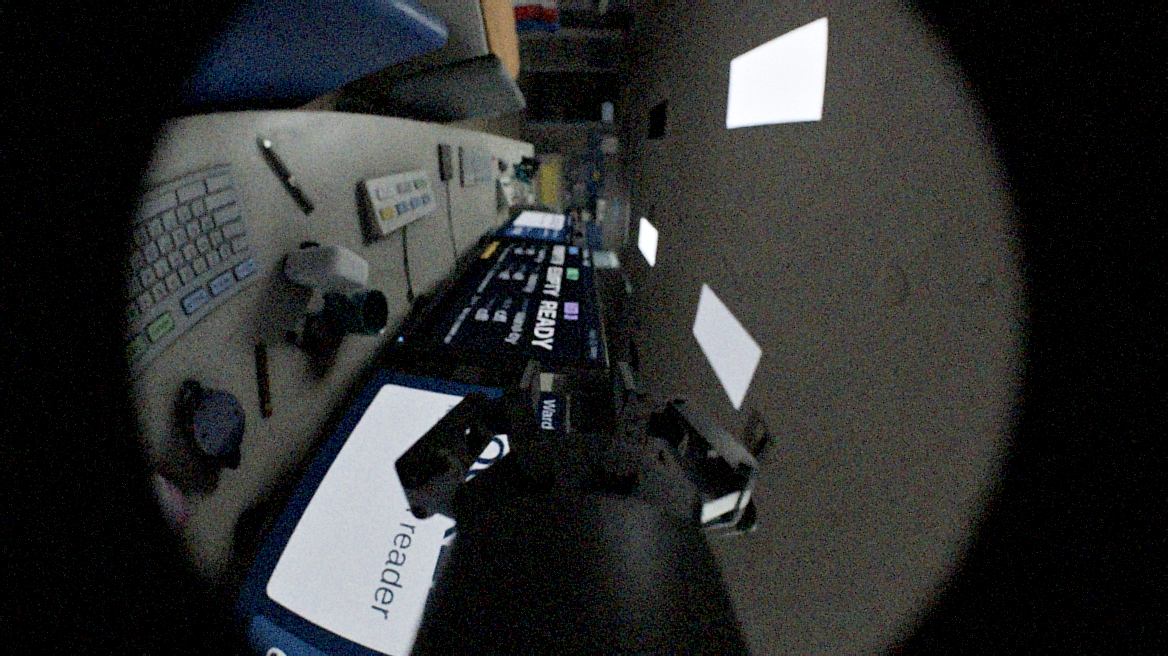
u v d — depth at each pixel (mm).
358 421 300
